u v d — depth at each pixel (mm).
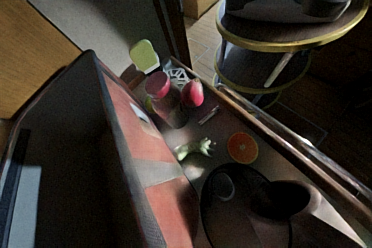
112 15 287
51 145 244
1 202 137
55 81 229
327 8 257
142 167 101
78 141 313
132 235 227
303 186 132
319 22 293
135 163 95
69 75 238
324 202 102
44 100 233
